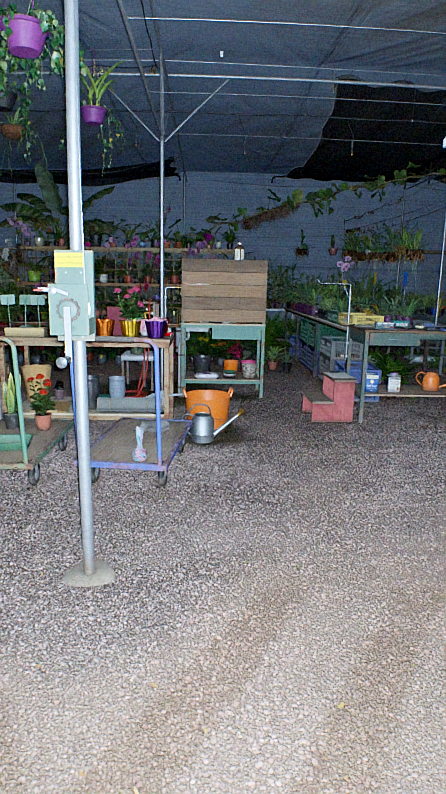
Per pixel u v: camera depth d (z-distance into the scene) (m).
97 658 1.676
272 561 2.313
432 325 4.900
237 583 2.136
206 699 1.522
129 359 5.774
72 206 1.830
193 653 1.718
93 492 3.024
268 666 1.664
